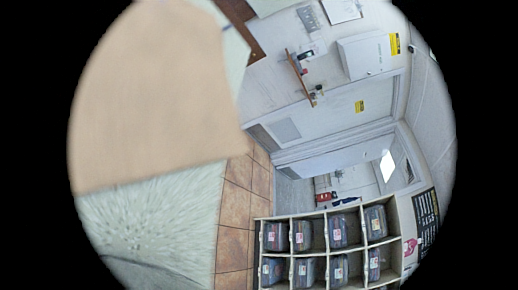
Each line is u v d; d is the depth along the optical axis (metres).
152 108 0.088
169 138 0.098
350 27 0.773
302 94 1.404
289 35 0.924
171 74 0.109
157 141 0.088
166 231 0.076
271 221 1.671
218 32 0.186
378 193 3.678
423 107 0.921
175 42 0.117
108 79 0.055
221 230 1.141
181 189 0.099
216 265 0.941
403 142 1.386
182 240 0.084
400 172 1.991
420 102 0.954
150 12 0.080
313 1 0.661
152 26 0.087
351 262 1.098
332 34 0.863
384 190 3.197
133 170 0.068
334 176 4.868
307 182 4.262
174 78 0.112
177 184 0.098
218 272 0.921
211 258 0.097
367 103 1.484
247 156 1.856
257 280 1.169
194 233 0.095
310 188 4.427
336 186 4.650
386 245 0.970
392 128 1.570
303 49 1.012
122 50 0.062
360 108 1.564
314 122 1.837
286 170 2.563
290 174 2.750
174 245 0.077
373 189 3.842
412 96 1.086
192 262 0.082
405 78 0.995
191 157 0.113
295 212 2.763
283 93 1.409
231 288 0.933
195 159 0.116
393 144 2.132
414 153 1.200
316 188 5.027
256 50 0.958
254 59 1.020
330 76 1.198
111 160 0.055
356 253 1.126
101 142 0.051
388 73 1.009
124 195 0.060
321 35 0.889
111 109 0.059
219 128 0.154
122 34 0.058
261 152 2.216
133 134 0.072
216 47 0.182
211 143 0.138
